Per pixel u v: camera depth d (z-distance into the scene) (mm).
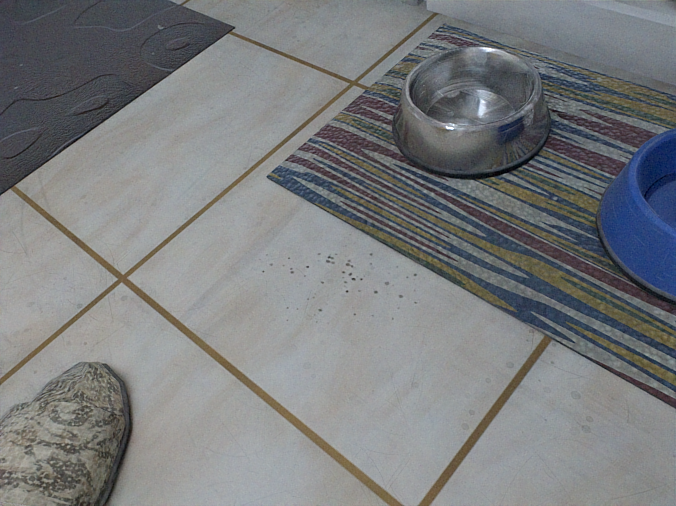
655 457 373
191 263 528
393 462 396
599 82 582
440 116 574
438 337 447
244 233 540
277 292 495
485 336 442
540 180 517
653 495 361
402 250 498
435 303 465
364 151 573
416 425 409
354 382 435
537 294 449
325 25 726
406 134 546
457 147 515
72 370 460
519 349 431
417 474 389
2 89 739
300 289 493
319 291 489
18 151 656
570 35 610
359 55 678
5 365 492
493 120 560
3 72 763
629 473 370
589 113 558
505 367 424
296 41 715
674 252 408
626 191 438
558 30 615
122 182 608
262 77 681
